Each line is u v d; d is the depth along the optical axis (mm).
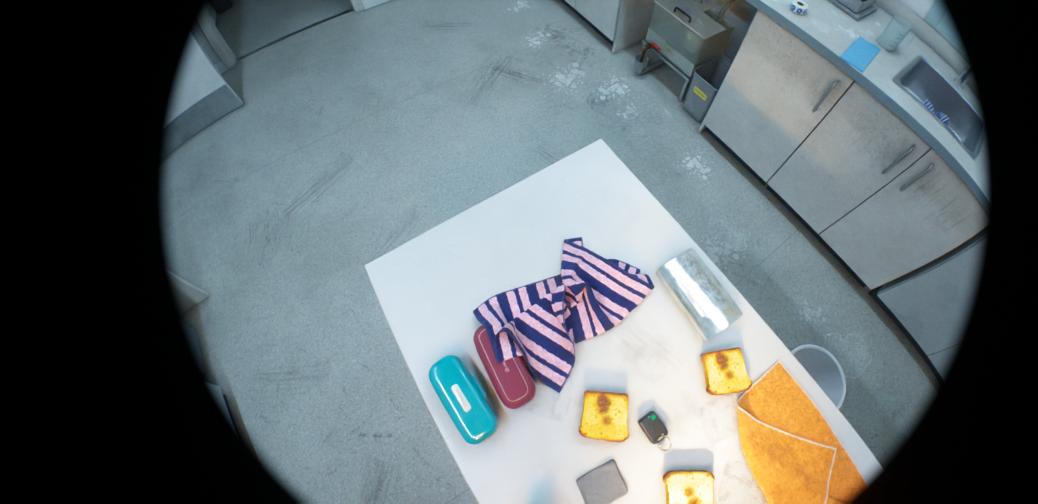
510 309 737
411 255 787
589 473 593
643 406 658
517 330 708
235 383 1341
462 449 605
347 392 1387
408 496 1212
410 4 2756
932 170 1146
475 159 2014
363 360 1458
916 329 1451
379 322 1544
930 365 1492
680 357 706
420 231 1778
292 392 1361
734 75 1743
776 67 1527
